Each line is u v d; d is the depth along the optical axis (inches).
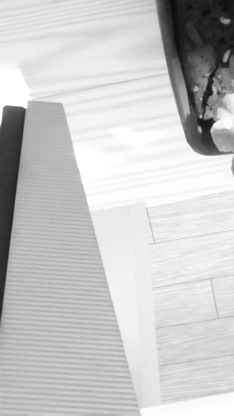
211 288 64.68
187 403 26.75
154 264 63.12
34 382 2.25
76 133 17.31
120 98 16.83
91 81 16.59
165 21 12.15
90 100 16.85
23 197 2.66
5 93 16.72
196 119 13.78
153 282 64.21
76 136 17.35
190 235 61.50
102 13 15.74
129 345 35.59
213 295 65.12
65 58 16.29
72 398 2.23
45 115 2.90
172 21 12.72
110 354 2.32
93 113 17.03
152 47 16.18
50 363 2.29
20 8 15.66
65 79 16.56
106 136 17.36
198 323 66.90
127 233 40.82
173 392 71.77
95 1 15.60
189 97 13.54
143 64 16.39
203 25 12.72
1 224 2.61
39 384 2.25
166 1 12.20
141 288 39.76
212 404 26.49
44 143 2.81
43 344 2.32
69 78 16.55
